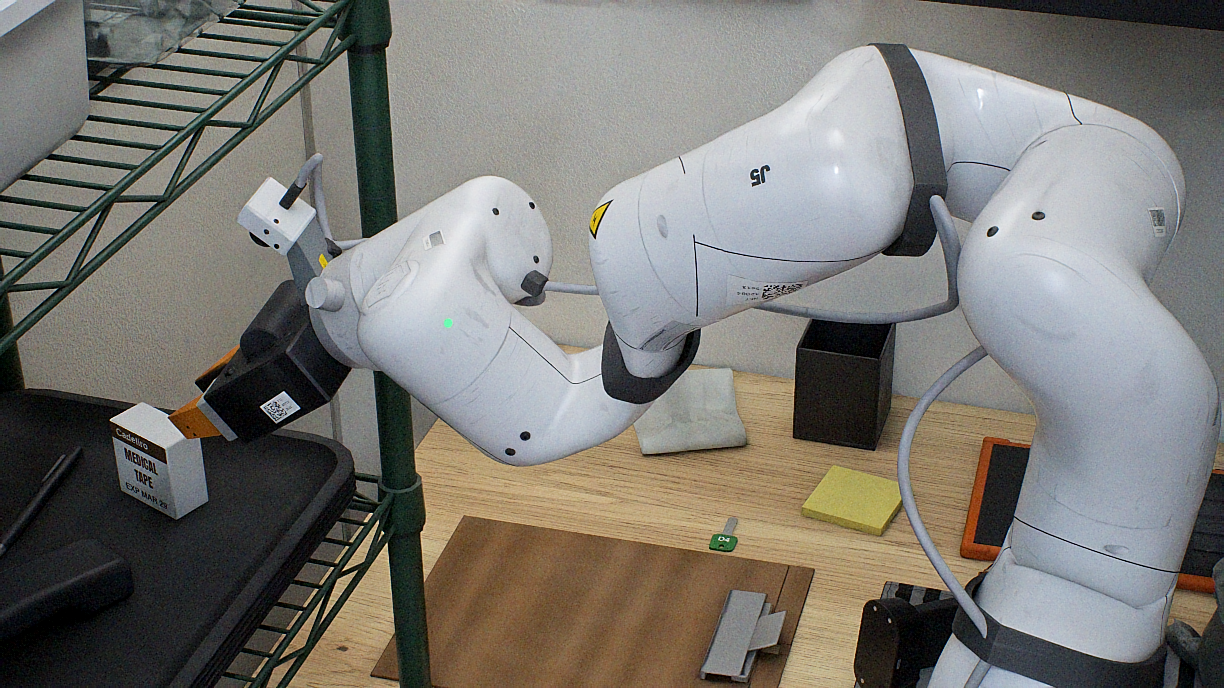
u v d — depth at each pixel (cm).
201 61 179.3
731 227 94.2
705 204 94.9
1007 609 93.2
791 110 93.8
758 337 198.8
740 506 180.0
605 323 203.4
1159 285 183.0
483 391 108.5
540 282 112.3
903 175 92.9
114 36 160.5
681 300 97.9
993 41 176.4
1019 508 97.4
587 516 178.9
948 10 176.3
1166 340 86.1
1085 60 174.7
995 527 174.8
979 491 179.7
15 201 99.2
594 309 203.0
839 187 91.1
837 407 186.4
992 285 86.9
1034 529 95.7
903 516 178.4
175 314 181.4
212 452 143.3
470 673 159.6
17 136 98.9
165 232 177.4
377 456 221.1
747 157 93.8
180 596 129.4
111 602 127.9
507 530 176.6
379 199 132.3
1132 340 85.6
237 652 124.7
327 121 201.6
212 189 184.9
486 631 164.2
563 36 188.9
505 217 113.3
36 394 147.5
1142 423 87.8
